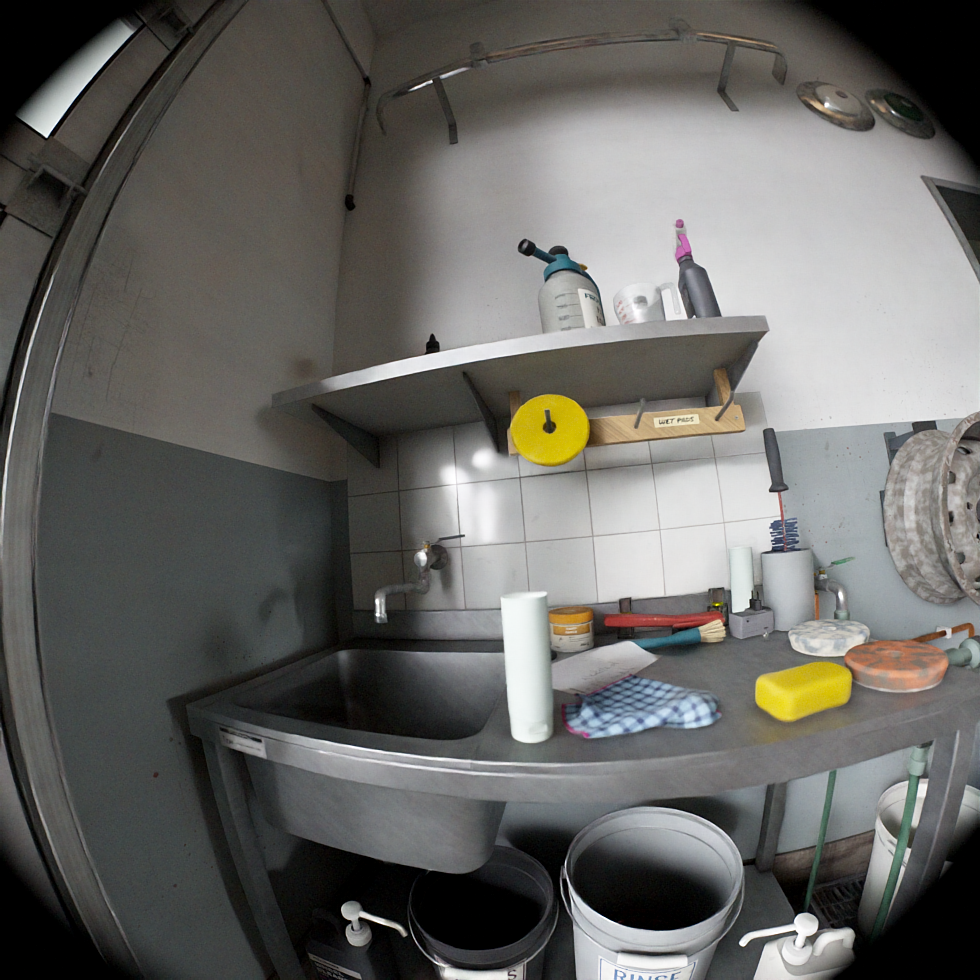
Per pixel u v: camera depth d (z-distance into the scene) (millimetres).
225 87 534
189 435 572
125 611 421
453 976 351
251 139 653
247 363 718
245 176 657
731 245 807
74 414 367
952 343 612
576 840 553
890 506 540
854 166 710
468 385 651
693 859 512
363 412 783
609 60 966
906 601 613
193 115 477
